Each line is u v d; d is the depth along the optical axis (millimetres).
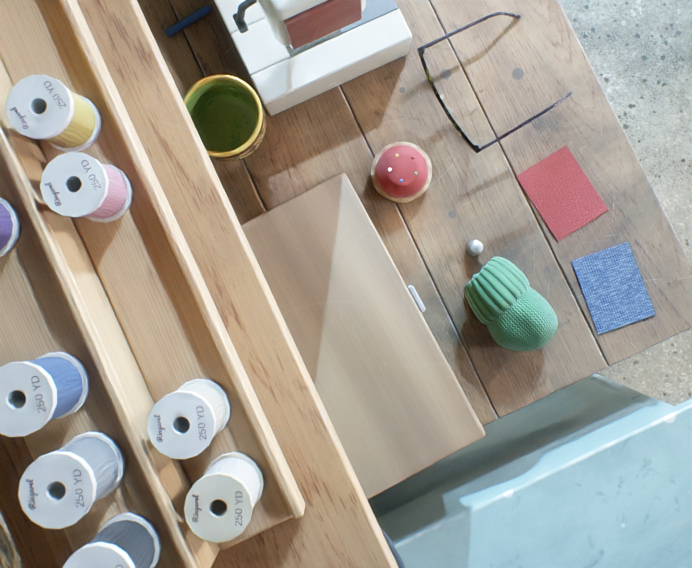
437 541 847
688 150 1726
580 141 970
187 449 367
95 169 377
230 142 950
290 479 411
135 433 370
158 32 981
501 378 949
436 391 819
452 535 847
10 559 482
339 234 832
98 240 419
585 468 853
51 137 387
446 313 955
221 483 366
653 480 852
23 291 381
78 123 396
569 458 865
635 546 846
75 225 421
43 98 379
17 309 381
